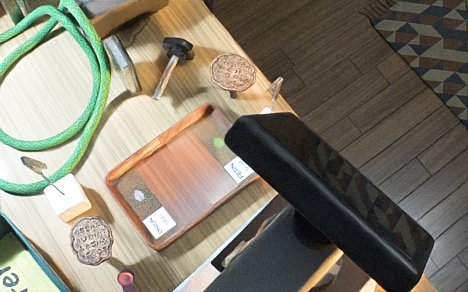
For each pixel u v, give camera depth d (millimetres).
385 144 1436
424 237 315
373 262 272
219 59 628
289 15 1553
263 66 1506
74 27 655
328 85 1487
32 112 671
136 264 614
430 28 1527
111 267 613
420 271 269
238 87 617
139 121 665
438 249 1351
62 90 679
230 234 623
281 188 286
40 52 695
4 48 698
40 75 685
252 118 295
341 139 1441
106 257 563
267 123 302
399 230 296
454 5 1550
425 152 1427
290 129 320
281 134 301
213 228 625
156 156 649
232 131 294
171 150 650
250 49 1522
